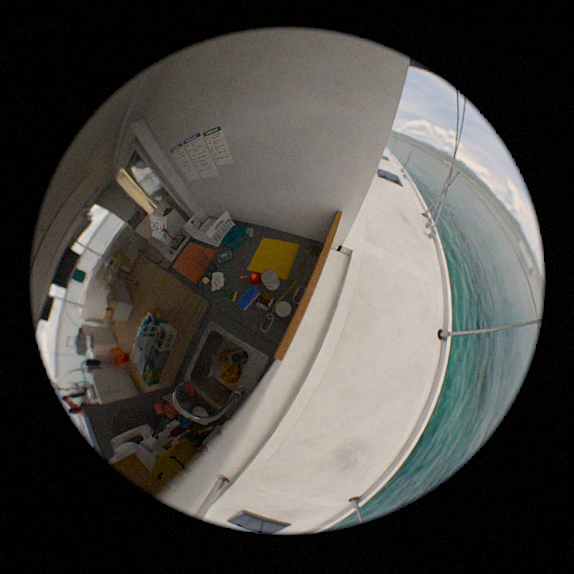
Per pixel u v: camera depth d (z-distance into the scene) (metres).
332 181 0.414
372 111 0.126
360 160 0.287
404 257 0.678
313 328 0.630
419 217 0.842
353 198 0.439
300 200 0.579
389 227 0.791
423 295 0.561
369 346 0.507
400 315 0.542
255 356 0.574
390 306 0.570
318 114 0.195
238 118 0.248
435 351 0.414
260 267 0.772
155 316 1.541
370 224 0.809
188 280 0.794
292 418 0.401
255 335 0.620
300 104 0.176
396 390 0.384
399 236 0.751
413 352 0.448
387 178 1.144
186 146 0.383
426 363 0.401
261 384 0.187
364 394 0.412
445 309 0.486
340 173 0.367
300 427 0.374
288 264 0.763
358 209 0.473
